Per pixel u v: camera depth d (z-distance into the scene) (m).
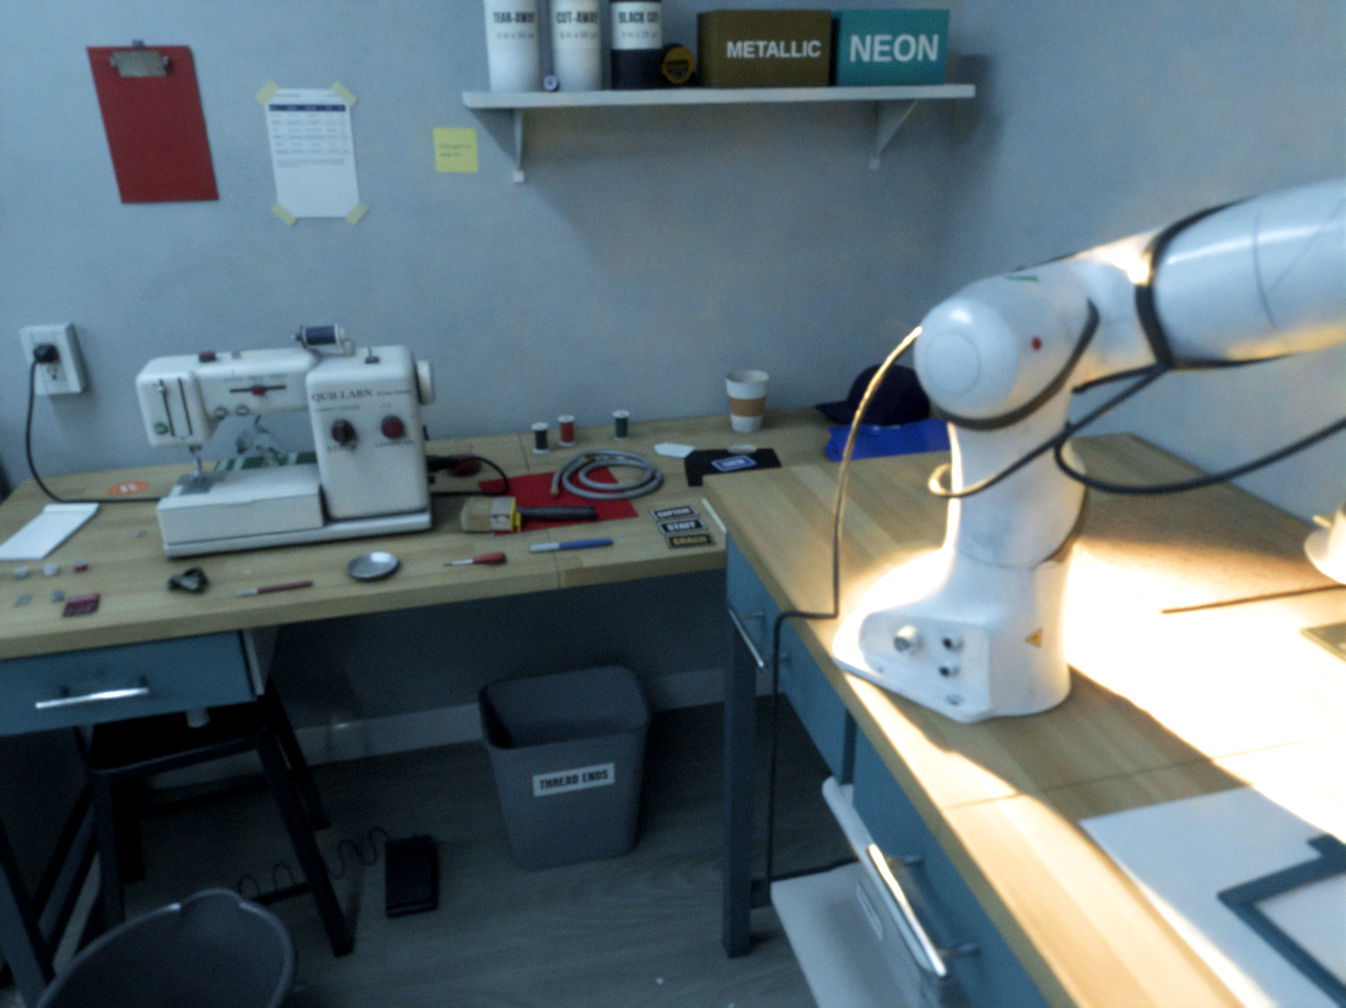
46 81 1.656
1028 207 1.829
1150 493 0.708
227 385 1.502
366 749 2.283
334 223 1.846
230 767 2.218
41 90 1.659
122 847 1.808
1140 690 0.944
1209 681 0.956
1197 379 1.464
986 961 0.785
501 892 1.911
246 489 1.568
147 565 1.533
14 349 1.799
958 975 0.837
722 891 1.907
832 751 1.081
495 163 1.872
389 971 1.748
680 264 2.030
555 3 1.668
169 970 1.585
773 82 1.761
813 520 1.299
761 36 1.727
